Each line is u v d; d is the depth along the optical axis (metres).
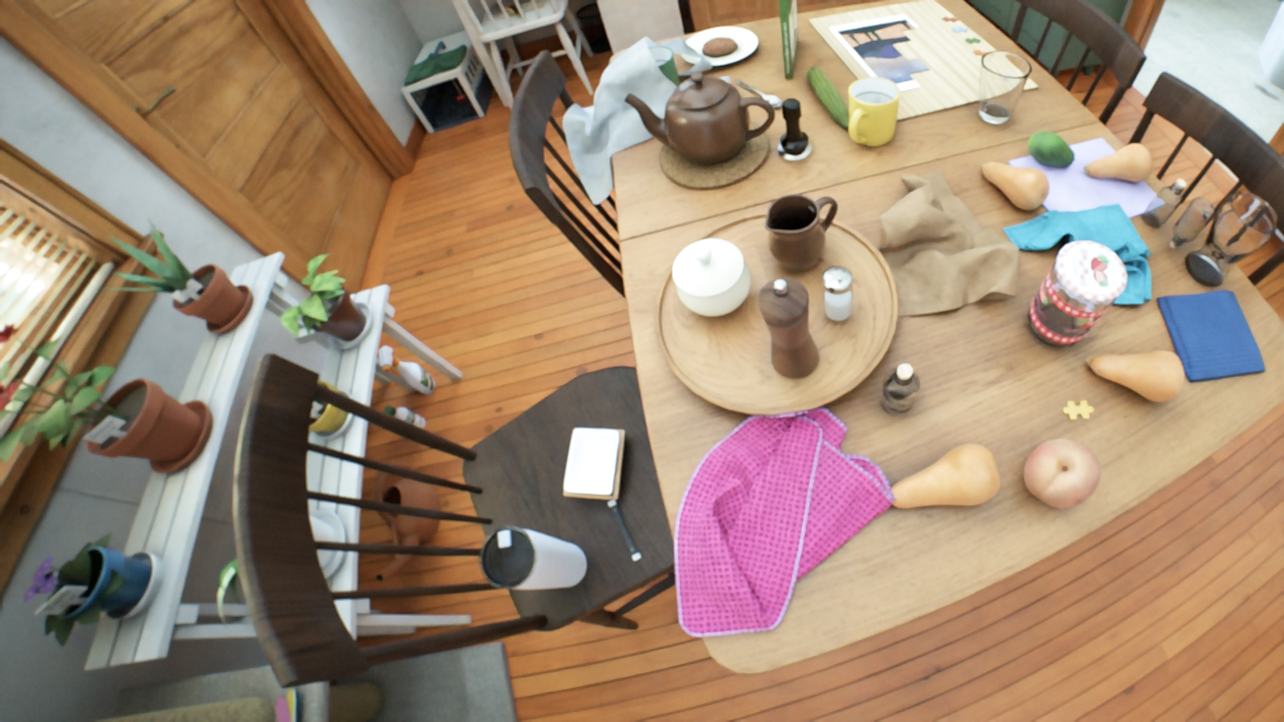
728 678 0.864
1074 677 0.861
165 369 0.617
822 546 0.462
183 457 0.508
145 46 0.703
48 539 0.341
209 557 0.572
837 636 0.414
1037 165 0.855
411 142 1.902
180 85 0.802
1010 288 0.652
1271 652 0.837
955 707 0.833
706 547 0.450
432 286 1.498
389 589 0.409
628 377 0.893
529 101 0.782
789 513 0.480
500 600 0.913
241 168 0.989
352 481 0.726
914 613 0.431
